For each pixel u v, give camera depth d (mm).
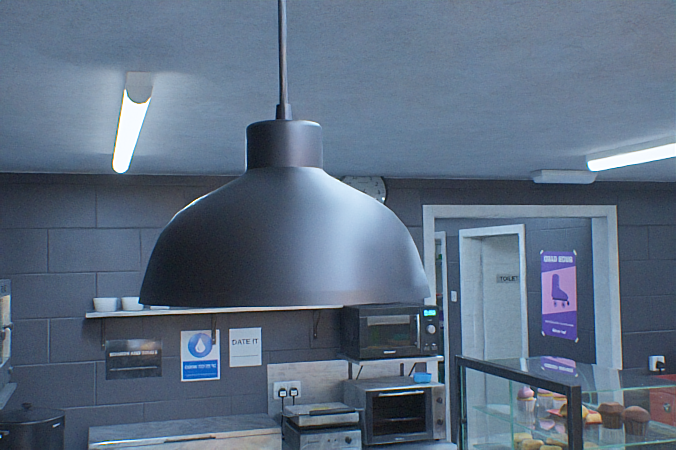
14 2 1391
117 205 4045
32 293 3906
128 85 1896
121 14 1465
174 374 4092
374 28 1581
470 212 4629
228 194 480
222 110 2411
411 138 3049
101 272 4007
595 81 2108
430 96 2259
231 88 2106
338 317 4371
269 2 1410
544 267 5613
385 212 494
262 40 1652
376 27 1575
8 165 3658
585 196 4883
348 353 4175
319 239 446
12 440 3295
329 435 3774
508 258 6894
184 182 4152
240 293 433
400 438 3972
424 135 2980
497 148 3380
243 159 3588
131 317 4041
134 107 1970
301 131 508
